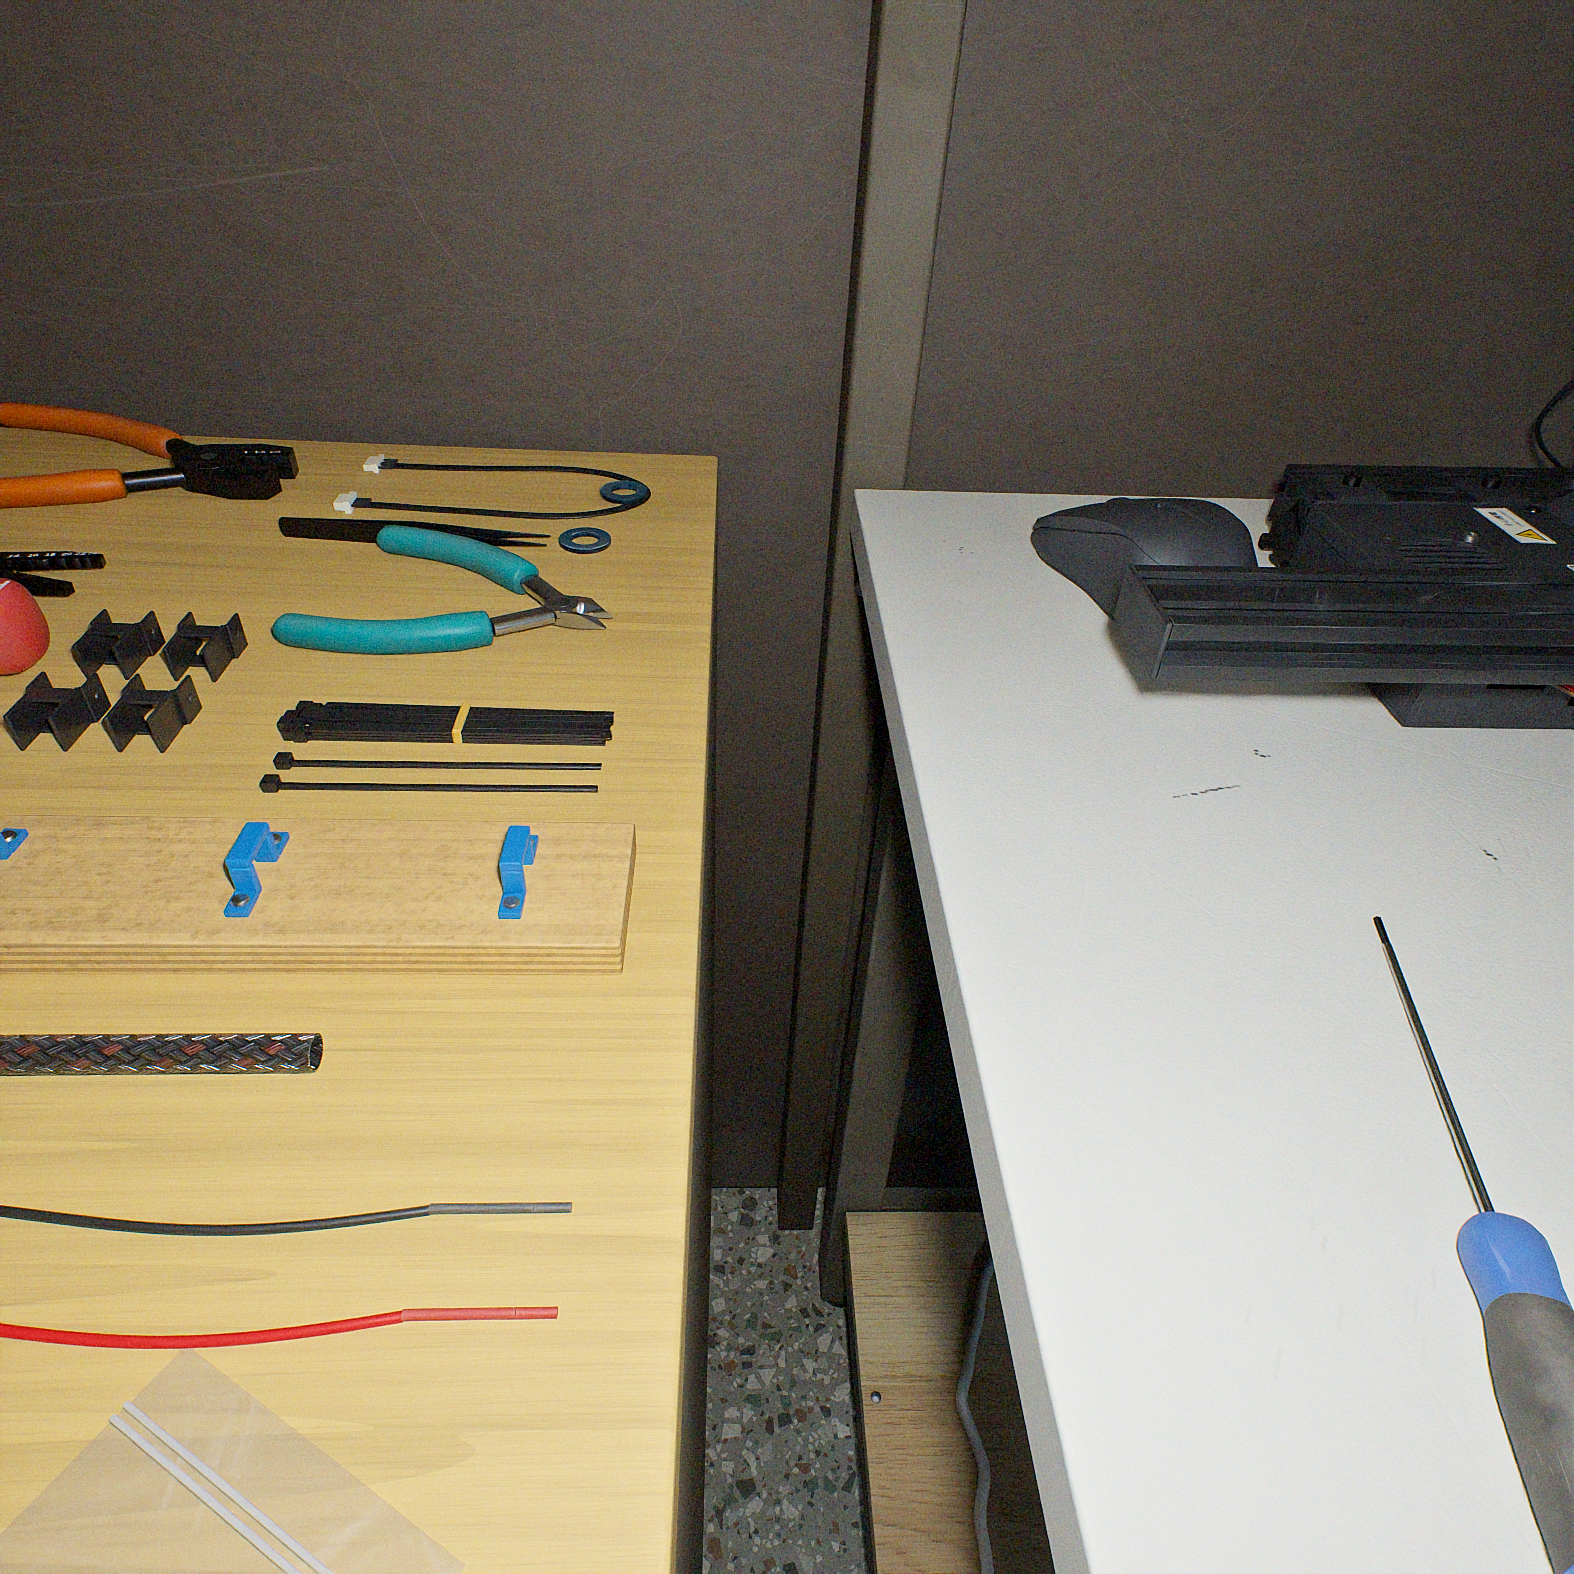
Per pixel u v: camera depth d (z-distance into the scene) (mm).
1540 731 391
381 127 487
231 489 497
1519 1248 214
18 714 341
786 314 541
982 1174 257
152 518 482
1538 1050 273
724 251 522
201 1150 235
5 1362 200
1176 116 493
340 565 455
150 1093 246
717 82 480
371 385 558
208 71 474
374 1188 229
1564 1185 243
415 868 291
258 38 467
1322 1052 269
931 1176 1054
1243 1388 205
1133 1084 259
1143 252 528
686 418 573
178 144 490
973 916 302
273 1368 200
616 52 472
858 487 552
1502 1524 190
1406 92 491
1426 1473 195
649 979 279
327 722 358
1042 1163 241
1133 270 533
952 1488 709
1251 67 483
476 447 580
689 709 380
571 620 413
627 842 303
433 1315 207
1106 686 404
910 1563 676
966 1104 274
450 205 507
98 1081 248
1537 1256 213
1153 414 579
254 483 496
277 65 473
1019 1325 224
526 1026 265
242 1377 199
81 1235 219
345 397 561
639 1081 253
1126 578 345
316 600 430
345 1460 189
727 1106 969
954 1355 775
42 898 277
